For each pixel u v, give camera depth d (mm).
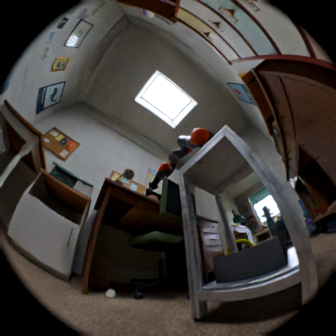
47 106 806
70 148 1104
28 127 284
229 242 512
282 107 303
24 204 228
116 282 605
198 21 187
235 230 1842
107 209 947
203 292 196
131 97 1990
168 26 699
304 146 295
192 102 2459
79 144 1248
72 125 1298
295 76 118
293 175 603
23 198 235
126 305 216
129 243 769
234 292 140
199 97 2077
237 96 1575
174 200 849
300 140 308
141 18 601
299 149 370
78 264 499
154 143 2770
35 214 276
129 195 758
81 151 1239
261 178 257
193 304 180
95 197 1075
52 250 254
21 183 394
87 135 1456
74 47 461
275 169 1394
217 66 1155
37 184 402
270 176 235
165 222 940
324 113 89
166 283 543
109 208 931
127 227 1042
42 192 491
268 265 154
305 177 450
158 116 2337
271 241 190
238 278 194
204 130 847
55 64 418
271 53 132
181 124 2494
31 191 330
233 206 4128
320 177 330
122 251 902
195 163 575
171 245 675
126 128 2367
